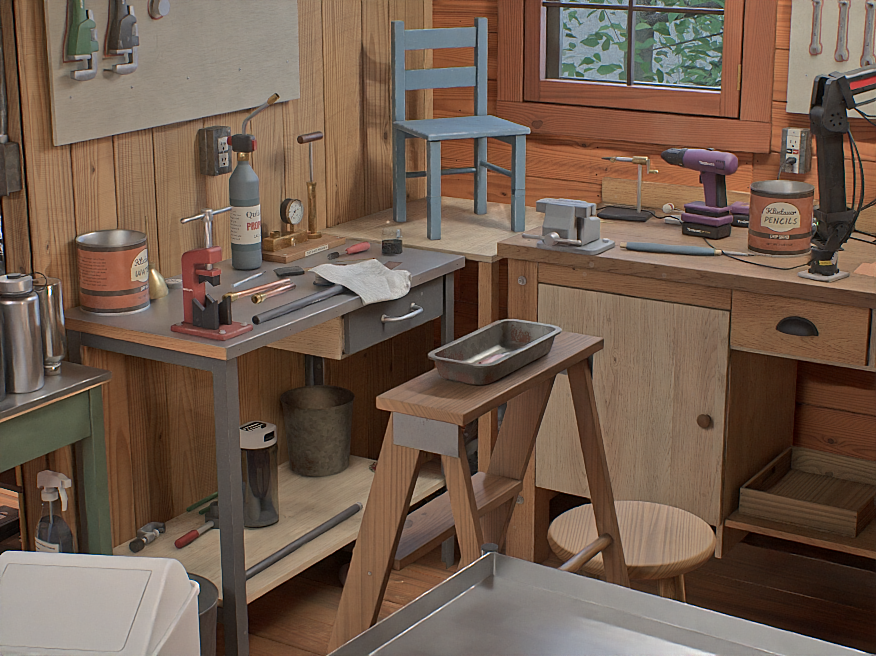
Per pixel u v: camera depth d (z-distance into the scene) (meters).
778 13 4.177
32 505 3.699
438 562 4.339
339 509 4.038
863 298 3.589
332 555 4.255
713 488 3.939
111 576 2.654
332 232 4.367
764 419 4.126
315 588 4.184
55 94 3.438
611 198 4.541
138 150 3.734
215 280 3.387
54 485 3.459
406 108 4.685
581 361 2.700
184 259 3.399
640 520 3.040
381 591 2.512
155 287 3.688
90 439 3.434
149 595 2.614
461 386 2.450
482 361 2.468
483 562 2.254
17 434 3.242
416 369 4.944
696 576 4.248
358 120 4.485
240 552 3.492
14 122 3.434
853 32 4.050
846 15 4.049
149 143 3.763
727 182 4.364
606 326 3.992
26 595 2.625
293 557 3.756
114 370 3.772
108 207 3.676
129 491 3.879
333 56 4.340
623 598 2.157
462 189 4.826
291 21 4.105
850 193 4.188
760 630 2.048
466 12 4.674
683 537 2.960
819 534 3.871
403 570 4.290
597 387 4.047
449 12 4.705
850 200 4.192
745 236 4.125
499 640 2.082
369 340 3.811
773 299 3.736
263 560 3.691
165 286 3.713
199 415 4.068
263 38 4.018
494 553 2.266
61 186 3.539
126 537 3.894
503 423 2.818
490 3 4.625
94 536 3.501
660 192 4.455
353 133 4.473
